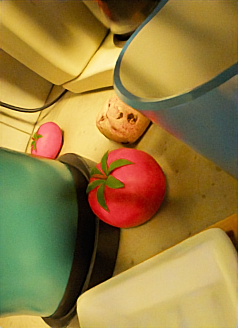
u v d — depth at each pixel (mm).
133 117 201
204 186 180
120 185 158
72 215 190
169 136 207
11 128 383
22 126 396
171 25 108
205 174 182
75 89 288
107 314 155
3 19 195
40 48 205
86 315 149
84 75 240
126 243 208
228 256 105
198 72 139
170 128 91
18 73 384
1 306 153
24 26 199
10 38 210
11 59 381
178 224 185
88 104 293
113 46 223
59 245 177
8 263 141
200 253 117
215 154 106
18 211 149
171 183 196
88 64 245
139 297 144
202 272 128
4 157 153
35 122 418
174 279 132
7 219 140
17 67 384
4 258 138
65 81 259
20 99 387
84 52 231
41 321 270
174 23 108
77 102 315
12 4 197
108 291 139
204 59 136
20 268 149
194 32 119
